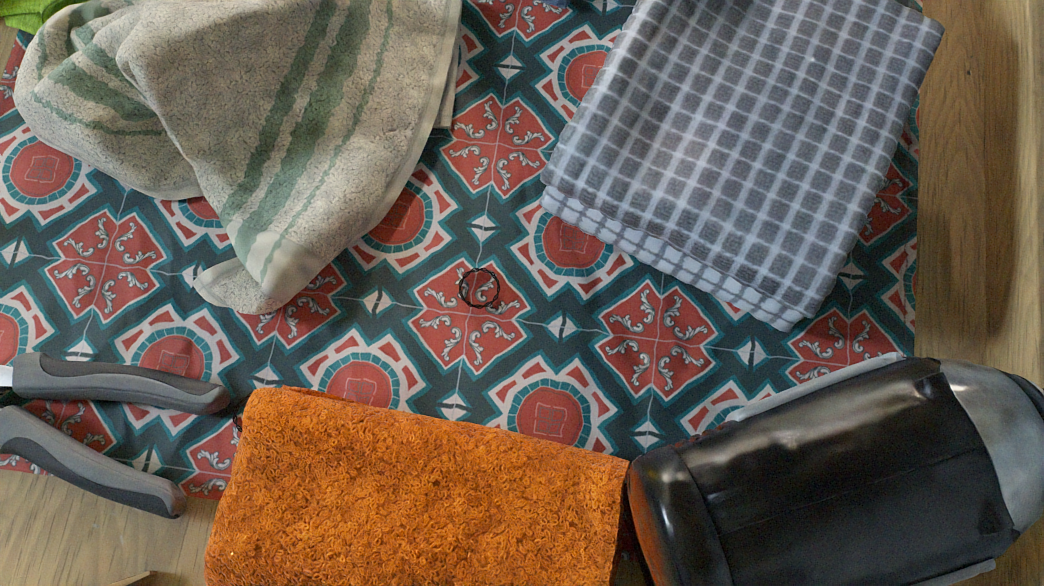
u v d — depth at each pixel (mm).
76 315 479
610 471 417
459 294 482
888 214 493
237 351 473
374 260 487
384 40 509
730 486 254
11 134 510
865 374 277
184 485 453
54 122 476
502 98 515
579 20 530
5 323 478
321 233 470
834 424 261
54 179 502
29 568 443
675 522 250
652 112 436
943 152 505
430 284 483
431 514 414
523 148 506
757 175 426
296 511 415
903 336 474
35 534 448
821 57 449
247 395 462
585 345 473
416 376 469
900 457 252
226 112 479
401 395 466
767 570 248
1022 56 474
